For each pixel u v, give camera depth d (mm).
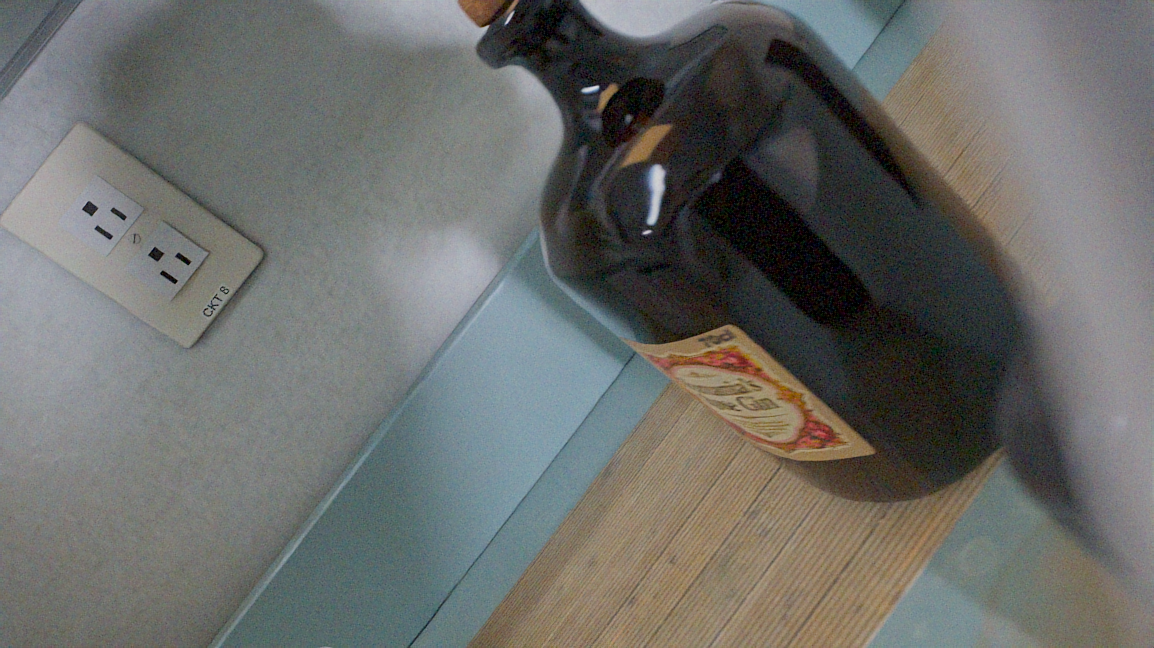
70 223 416
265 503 478
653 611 337
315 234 460
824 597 271
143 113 424
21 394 429
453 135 474
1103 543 77
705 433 391
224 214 444
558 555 428
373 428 490
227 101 435
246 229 449
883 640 244
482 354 481
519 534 481
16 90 405
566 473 483
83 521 450
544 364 494
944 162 375
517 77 479
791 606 280
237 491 472
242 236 446
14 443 432
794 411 241
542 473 507
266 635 472
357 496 474
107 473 449
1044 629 209
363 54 451
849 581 267
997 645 216
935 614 236
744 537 322
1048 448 73
